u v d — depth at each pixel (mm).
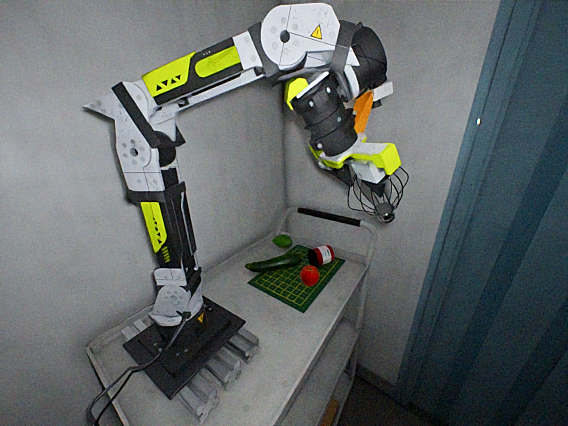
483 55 530
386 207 425
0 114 345
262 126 829
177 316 420
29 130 373
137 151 302
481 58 533
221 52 244
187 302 396
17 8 338
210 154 670
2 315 390
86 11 398
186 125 591
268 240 957
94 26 410
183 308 403
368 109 312
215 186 709
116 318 546
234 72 252
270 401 389
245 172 805
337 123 284
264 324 544
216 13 595
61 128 403
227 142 712
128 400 396
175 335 386
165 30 506
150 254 583
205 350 435
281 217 1009
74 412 513
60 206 423
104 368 452
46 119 386
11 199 372
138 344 452
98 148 451
